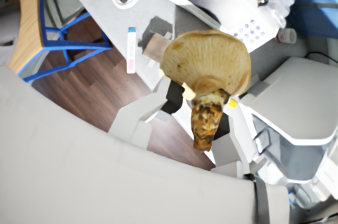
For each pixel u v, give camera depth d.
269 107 0.259
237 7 0.187
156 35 0.222
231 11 0.199
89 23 0.814
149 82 0.287
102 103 1.141
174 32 0.252
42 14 0.173
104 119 1.209
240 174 0.062
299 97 0.215
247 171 0.066
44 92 0.917
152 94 0.058
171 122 1.379
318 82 0.193
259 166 0.549
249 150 0.466
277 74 0.309
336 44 0.187
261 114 0.262
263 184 0.056
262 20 0.191
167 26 0.243
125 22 0.221
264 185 0.056
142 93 1.192
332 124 0.125
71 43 0.366
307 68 0.240
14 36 0.124
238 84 0.076
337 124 0.116
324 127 0.137
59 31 0.651
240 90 0.084
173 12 0.232
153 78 0.284
